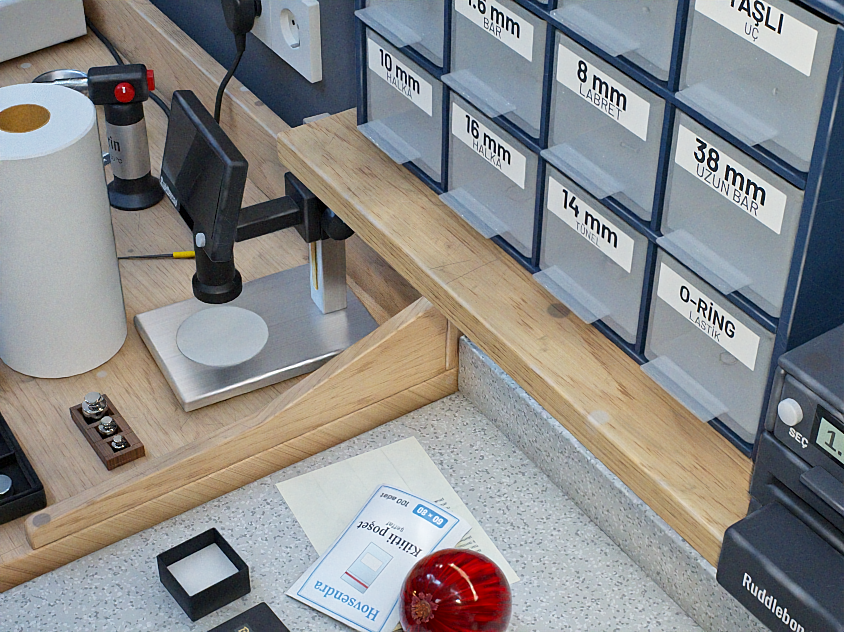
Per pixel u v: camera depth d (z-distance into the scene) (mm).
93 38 1753
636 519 1128
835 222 693
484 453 1247
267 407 1209
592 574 1144
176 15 1656
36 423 1241
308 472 1227
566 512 1195
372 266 1347
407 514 1147
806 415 667
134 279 1394
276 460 1232
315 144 1021
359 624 1095
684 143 740
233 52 1558
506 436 1260
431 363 1277
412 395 1286
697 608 1098
